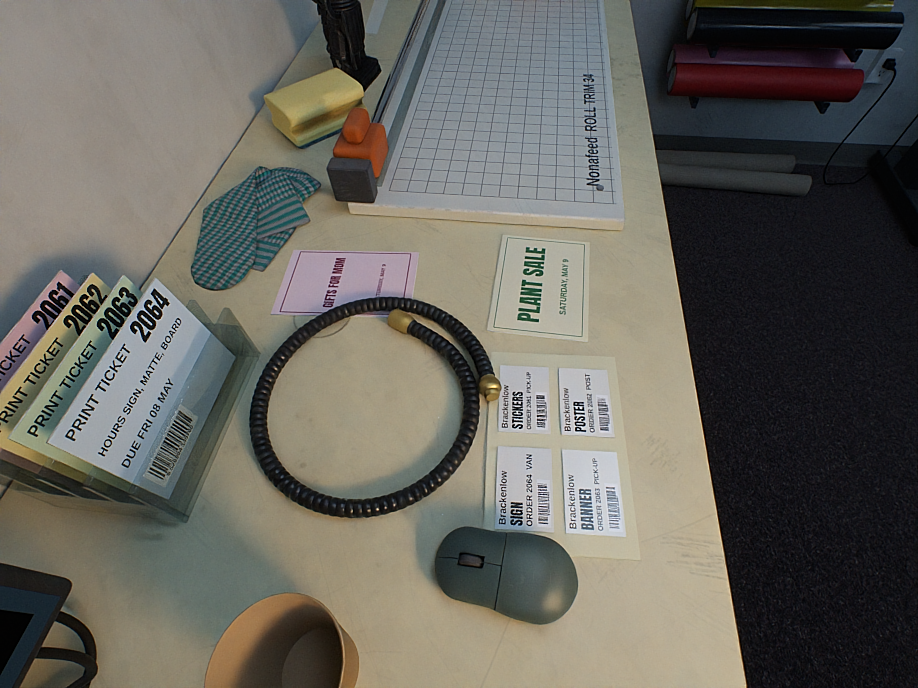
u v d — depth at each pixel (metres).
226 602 0.379
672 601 0.373
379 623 0.369
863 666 1.087
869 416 1.435
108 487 0.434
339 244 0.607
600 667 0.350
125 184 0.545
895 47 1.738
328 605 0.376
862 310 1.661
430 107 0.750
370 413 0.471
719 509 1.290
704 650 0.354
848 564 1.207
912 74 1.803
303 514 0.417
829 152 2.083
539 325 0.526
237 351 0.517
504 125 0.717
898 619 1.137
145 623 0.372
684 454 0.440
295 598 0.299
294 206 0.625
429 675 0.349
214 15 0.670
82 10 0.475
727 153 2.048
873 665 1.088
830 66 1.672
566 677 0.347
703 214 1.956
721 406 1.464
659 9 1.727
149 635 0.367
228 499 0.426
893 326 1.619
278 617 0.320
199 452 0.452
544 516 0.408
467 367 0.481
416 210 0.619
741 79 1.627
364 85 0.817
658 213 0.627
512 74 0.802
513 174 0.650
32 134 0.438
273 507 0.421
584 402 0.469
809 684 1.070
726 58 1.696
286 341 0.503
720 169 1.986
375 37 0.933
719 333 1.618
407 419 0.466
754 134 2.060
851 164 2.112
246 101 0.764
